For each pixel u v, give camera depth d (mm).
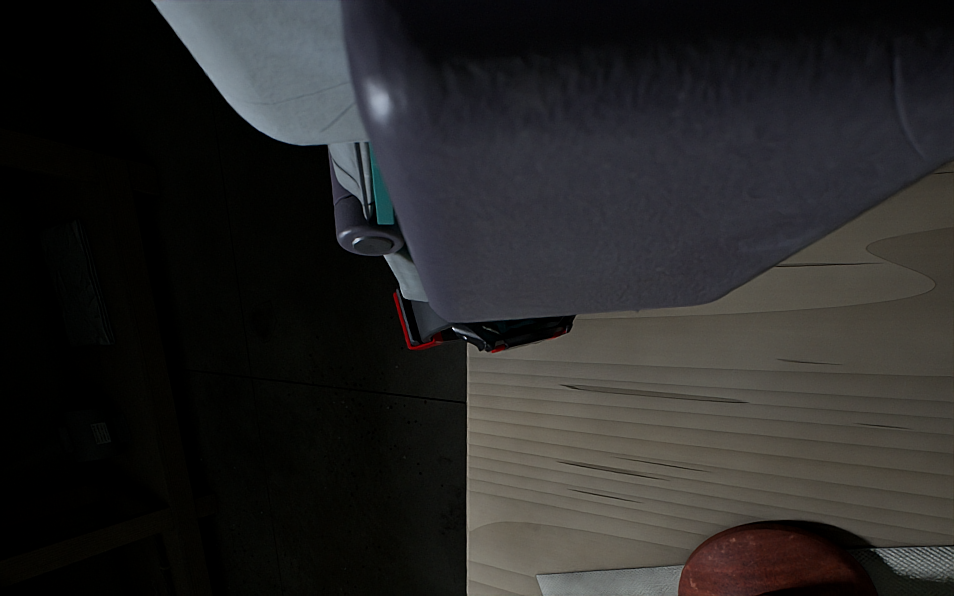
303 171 1313
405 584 1580
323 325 1434
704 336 196
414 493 1449
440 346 1260
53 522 2005
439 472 1380
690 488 215
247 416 1729
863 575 185
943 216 154
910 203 156
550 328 175
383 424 1431
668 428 212
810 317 177
